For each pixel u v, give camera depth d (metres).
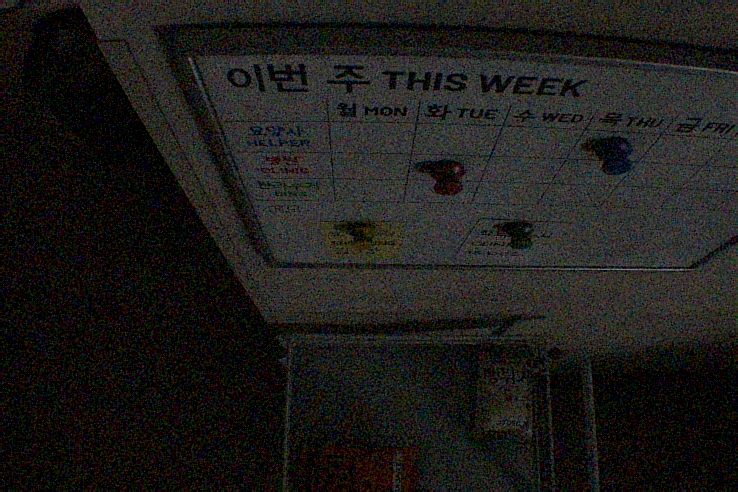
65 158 2.004
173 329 1.797
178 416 1.702
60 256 1.872
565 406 1.737
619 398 1.746
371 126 0.433
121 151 1.936
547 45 0.346
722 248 0.657
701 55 0.349
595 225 0.605
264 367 1.763
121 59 0.371
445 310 0.991
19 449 1.644
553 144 0.452
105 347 1.769
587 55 0.344
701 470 1.665
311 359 1.056
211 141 0.478
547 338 1.217
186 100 0.422
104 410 1.700
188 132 0.464
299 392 1.034
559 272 0.796
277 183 0.522
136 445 1.667
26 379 1.722
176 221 1.925
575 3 0.324
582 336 1.203
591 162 0.477
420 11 0.336
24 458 1.635
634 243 0.653
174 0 0.324
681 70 0.350
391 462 0.948
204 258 1.882
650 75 0.363
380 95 0.396
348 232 0.628
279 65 0.365
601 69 0.361
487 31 0.351
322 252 0.689
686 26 0.334
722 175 0.490
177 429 1.689
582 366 0.982
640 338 1.236
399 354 1.062
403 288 0.870
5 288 1.826
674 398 1.746
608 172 0.450
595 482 0.909
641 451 1.688
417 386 1.042
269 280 0.839
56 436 1.664
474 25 0.346
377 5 0.332
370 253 0.688
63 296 1.823
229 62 0.361
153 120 0.443
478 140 0.449
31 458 1.636
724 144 0.440
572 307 0.975
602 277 0.818
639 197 0.538
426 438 1.010
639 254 0.688
